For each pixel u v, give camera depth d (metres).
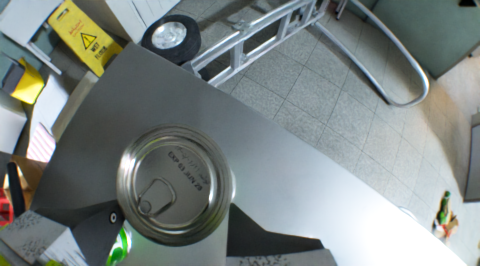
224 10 1.376
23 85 1.092
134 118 0.237
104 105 0.248
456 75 1.062
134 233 0.197
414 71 1.115
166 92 0.243
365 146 1.005
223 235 0.191
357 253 0.167
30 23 0.819
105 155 0.227
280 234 0.071
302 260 0.051
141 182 0.108
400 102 1.056
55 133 0.688
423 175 0.887
